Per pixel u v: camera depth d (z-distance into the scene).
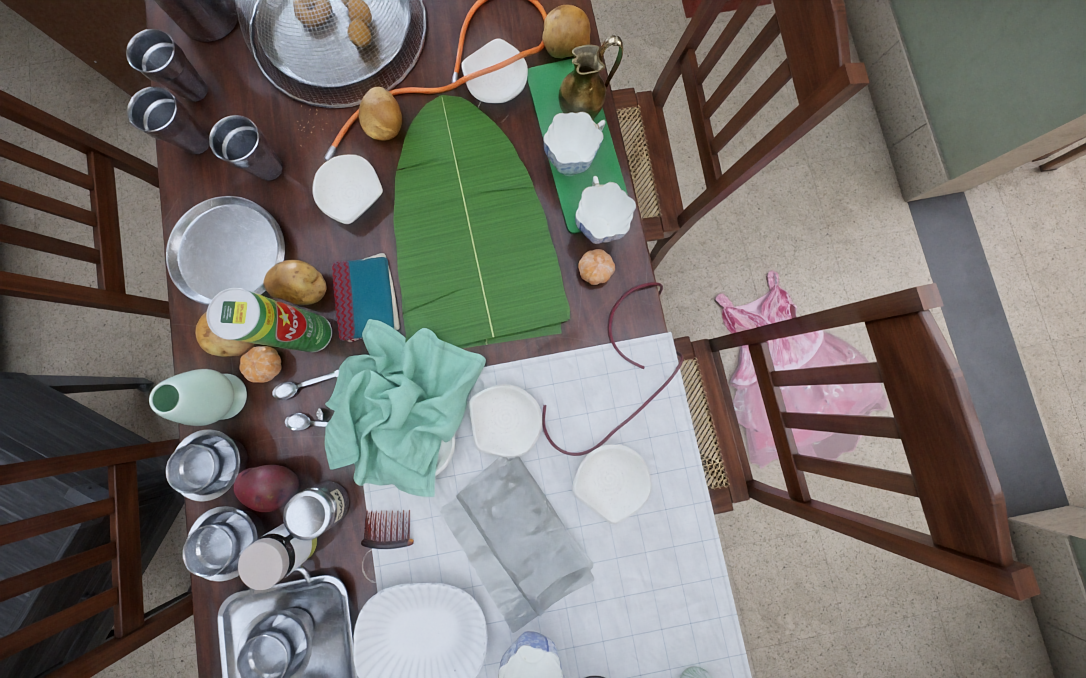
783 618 1.308
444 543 0.615
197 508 0.623
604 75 0.711
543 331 0.655
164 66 0.620
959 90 1.257
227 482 0.616
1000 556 0.468
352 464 0.631
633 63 1.550
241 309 0.481
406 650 0.587
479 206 0.672
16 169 1.500
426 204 0.672
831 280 1.445
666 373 0.646
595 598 0.605
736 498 0.909
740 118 0.748
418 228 0.667
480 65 0.694
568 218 0.675
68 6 1.097
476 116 0.691
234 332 0.478
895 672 1.288
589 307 0.661
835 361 1.398
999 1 1.126
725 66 1.548
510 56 0.691
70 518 0.690
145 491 0.885
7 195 0.694
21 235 0.700
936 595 1.316
